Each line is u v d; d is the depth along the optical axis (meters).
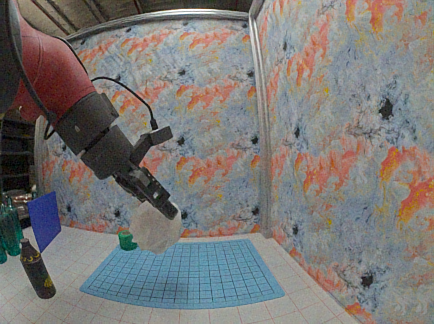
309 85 0.327
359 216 0.200
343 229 0.232
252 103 0.599
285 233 0.455
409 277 0.074
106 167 0.196
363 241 0.181
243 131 0.595
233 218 0.591
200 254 0.456
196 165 0.578
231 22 0.594
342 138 0.246
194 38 0.578
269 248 0.474
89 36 0.525
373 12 0.108
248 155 0.596
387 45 0.113
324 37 0.240
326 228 0.280
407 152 0.118
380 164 0.166
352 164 0.224
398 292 0.079
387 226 0.141
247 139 0.596
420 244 0.077
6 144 1.355
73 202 0.525
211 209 0.583
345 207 0.235
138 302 0.235
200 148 0.580
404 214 0.115
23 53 0.053
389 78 0.129
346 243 0.218
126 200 0.552
